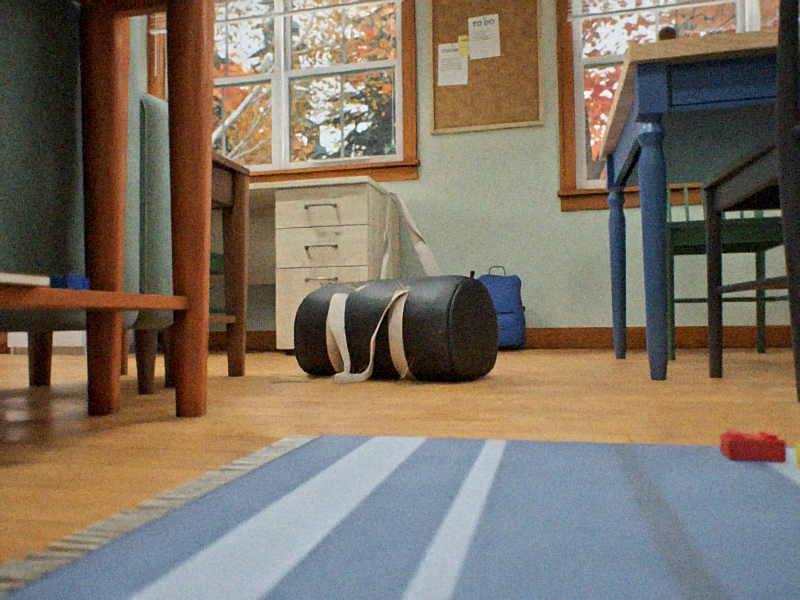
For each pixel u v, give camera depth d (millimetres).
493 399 1106
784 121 1057
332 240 2638
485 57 3130
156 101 1228
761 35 1346
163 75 3597
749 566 335
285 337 2673
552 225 3045
